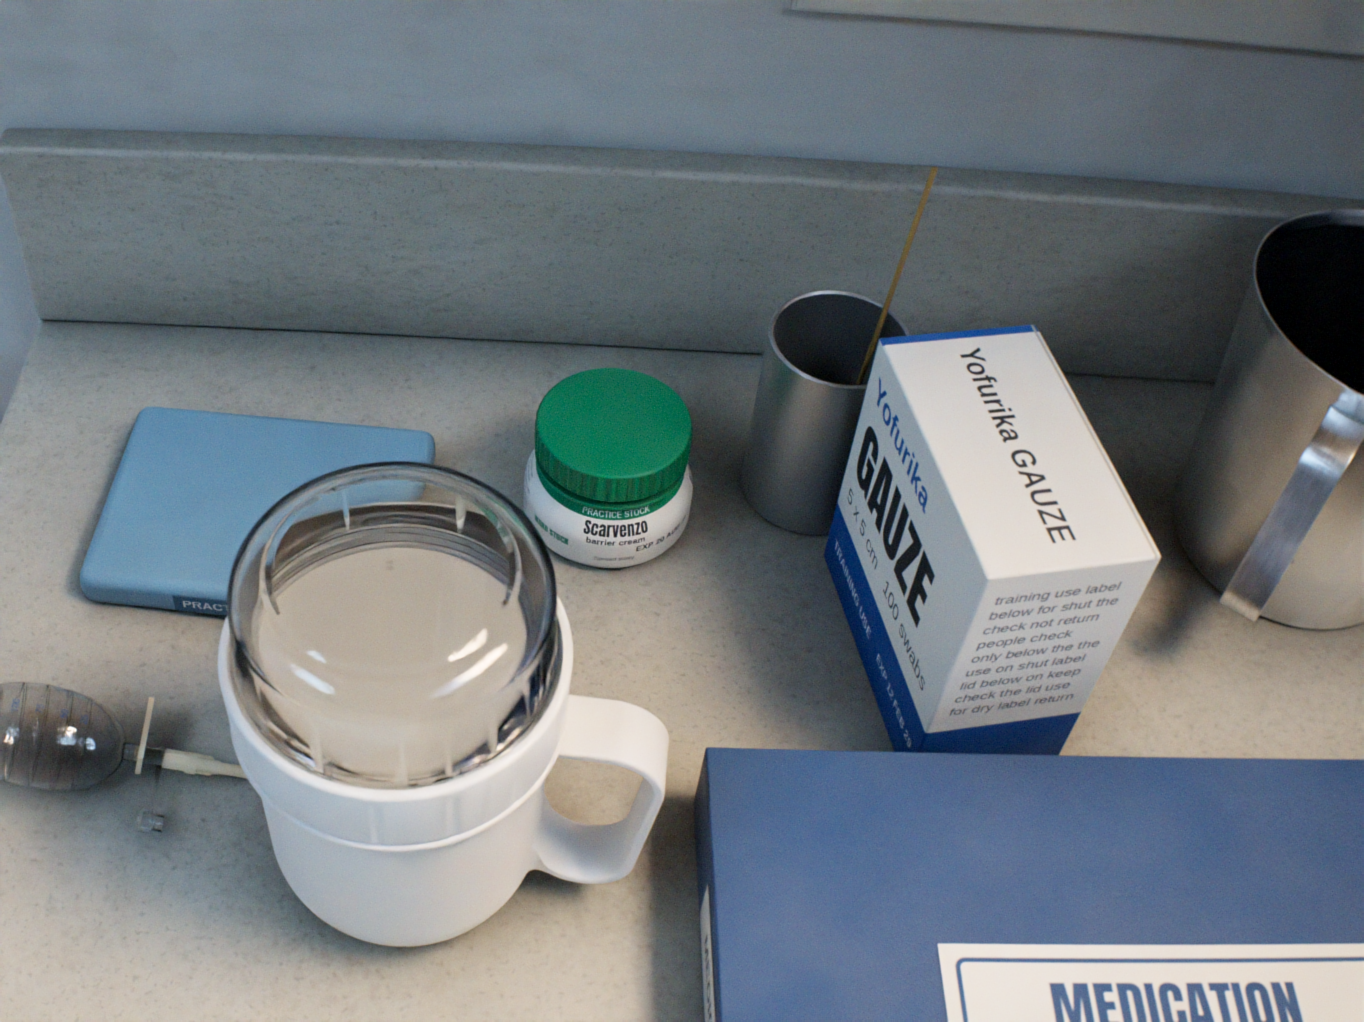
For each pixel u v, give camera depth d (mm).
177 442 659
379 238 682
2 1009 512
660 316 701
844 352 634
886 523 557
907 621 546
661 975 517
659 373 707
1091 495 494
